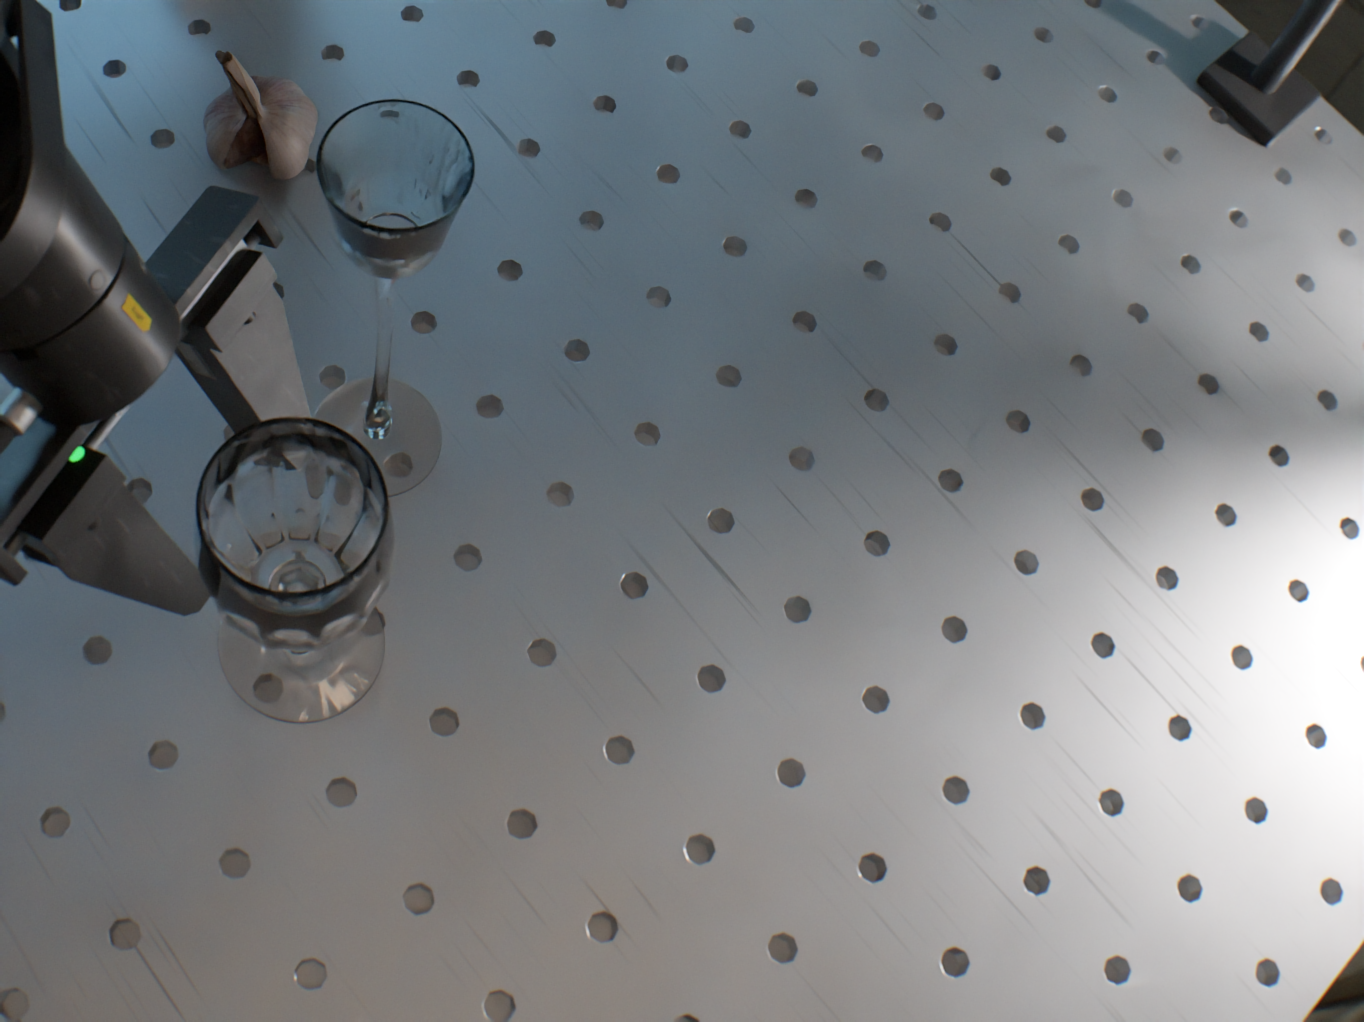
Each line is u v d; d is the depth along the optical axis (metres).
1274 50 0.834
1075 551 0.664
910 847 0.569
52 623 0.582
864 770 0.588
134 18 0.789
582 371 0.694
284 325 0.517
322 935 0.520
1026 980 0.536
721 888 0.551
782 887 0.553
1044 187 0.800
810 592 0.638
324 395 0.668
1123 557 0.665
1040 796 0.587
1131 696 0.620
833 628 0.628
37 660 0.571
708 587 0.634
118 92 0.757
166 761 0.564
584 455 0.667
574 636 0.612
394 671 0.592
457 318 0.703
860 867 0.572
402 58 0.797
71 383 0.429
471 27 0.817
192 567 0.486
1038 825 0.579
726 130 0.796
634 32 0.830
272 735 0.568
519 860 0.549
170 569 0.477
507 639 0.608
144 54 0.775
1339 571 0.670
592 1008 0.515
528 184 0.757
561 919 0.536
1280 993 0.536
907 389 0.710
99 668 0.574
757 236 0.755
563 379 0.690
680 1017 0.526
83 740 0.554
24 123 0.403
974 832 0.575
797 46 0.840
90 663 0.574
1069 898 0.559
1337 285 0.782
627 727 0.590
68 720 0.558
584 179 0.763
